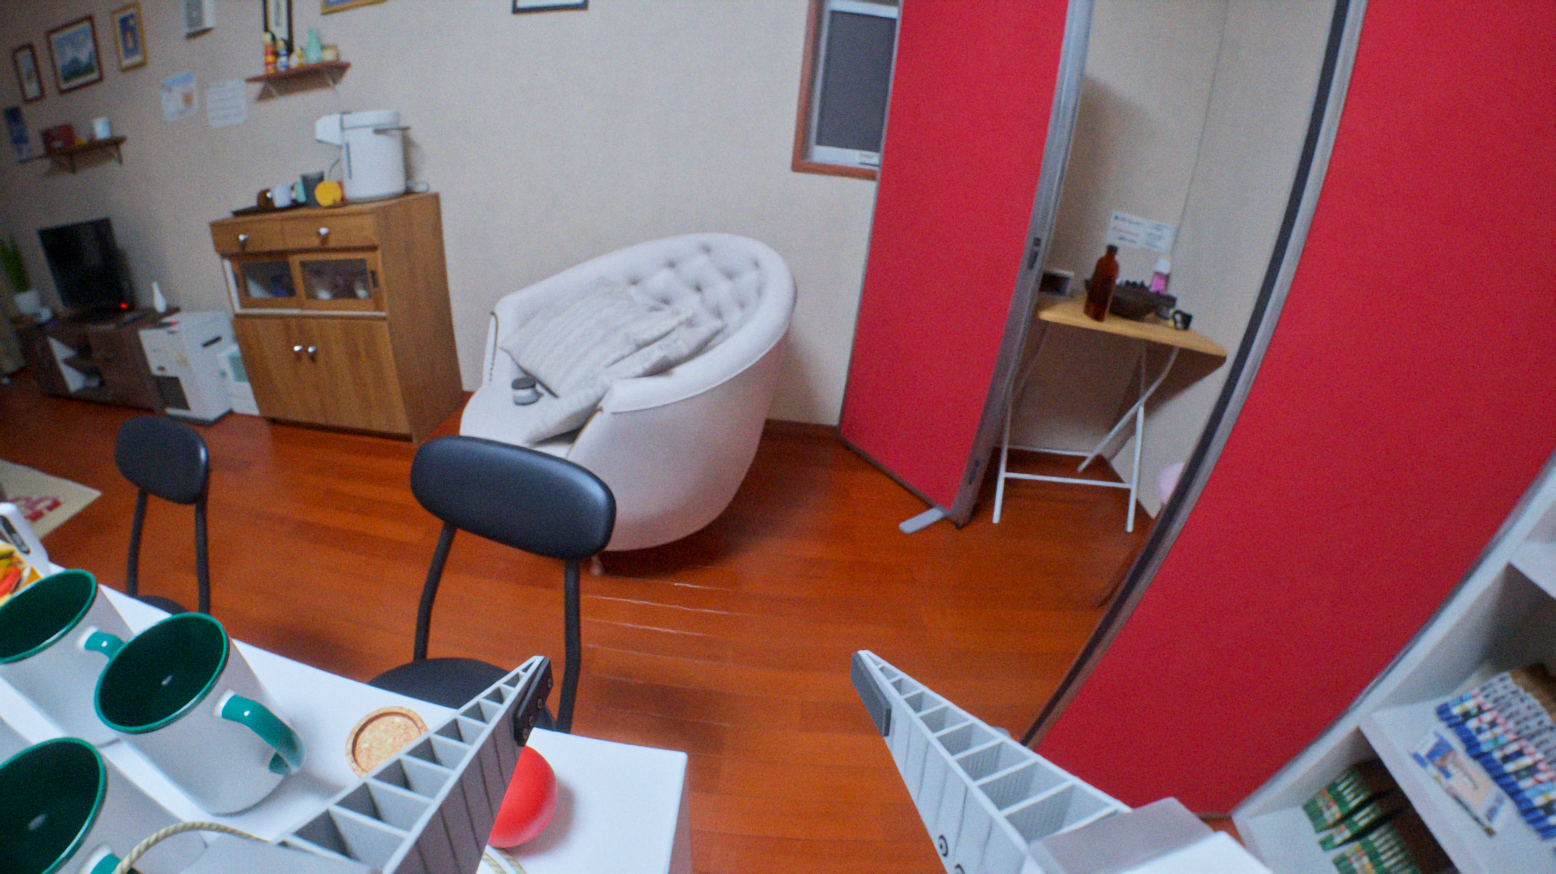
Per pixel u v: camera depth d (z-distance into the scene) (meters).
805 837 0.844
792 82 1.506
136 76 1.351
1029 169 1.191
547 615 1.235
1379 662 0.557
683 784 0.292
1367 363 0.397
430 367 1.823
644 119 1.577
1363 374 0.403
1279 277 0.393
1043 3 1.006
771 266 1.295
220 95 1.443
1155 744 0.719
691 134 1.600
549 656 1.133
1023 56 1.099
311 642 1.028
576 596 0.602
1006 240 1.303
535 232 1.770
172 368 1.624
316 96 1.488
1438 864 0.490
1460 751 0.484
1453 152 0.282
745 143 1.609
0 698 0.196
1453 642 0.507
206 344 1.664
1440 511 0.436
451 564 1.330
